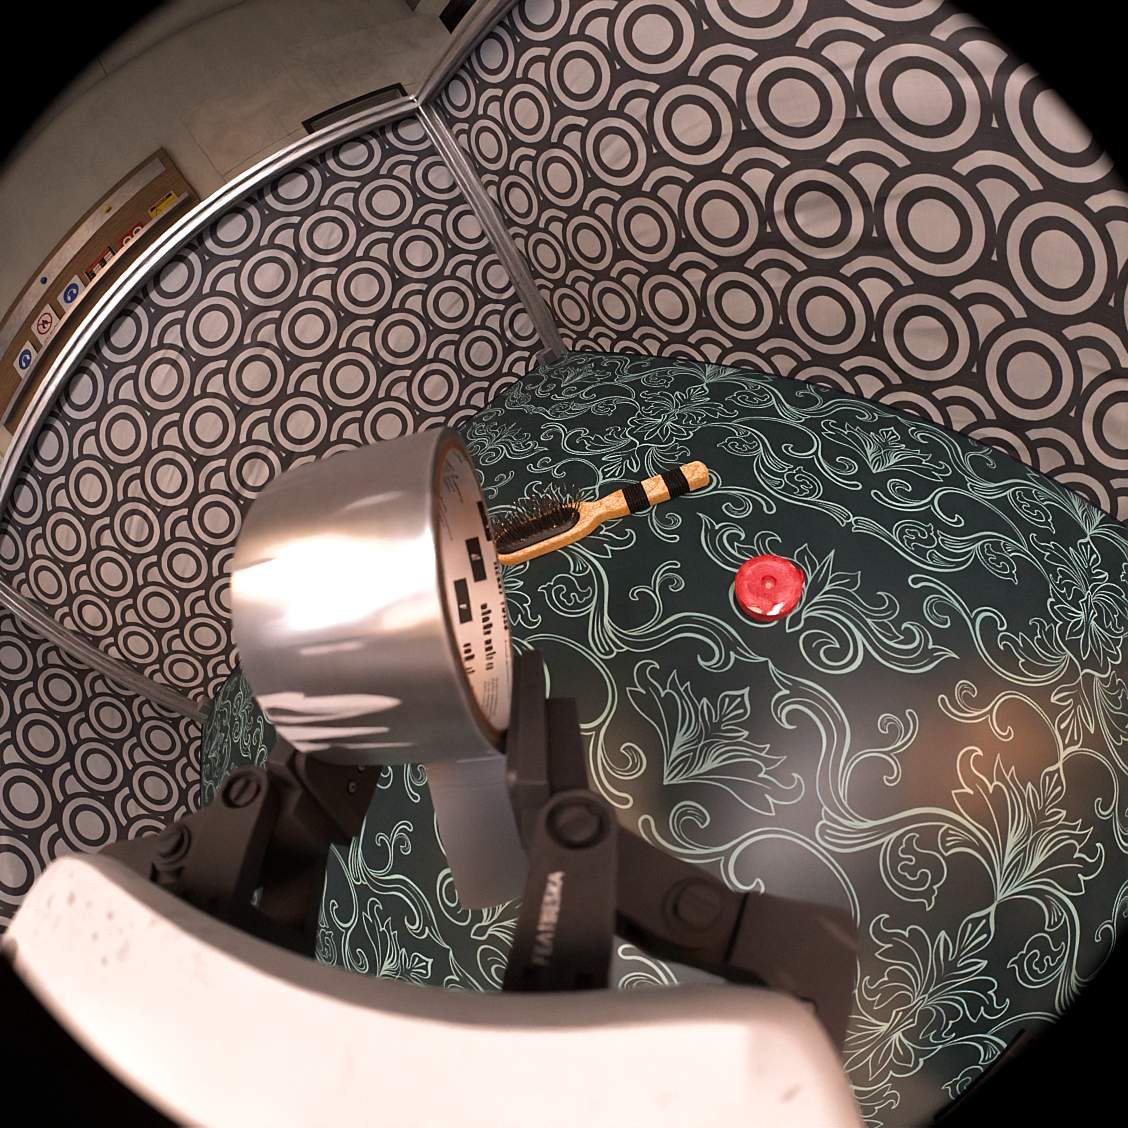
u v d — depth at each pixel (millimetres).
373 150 293
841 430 289
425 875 208
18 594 170
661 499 329
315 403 467
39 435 159
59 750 157
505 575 365
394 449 56
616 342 551
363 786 69
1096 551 87
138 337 234
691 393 420
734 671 221
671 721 220
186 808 322
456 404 620
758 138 155
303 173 260
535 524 360
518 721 61
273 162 214
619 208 323
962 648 145
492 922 172
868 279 197
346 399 496
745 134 158
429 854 219
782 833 149
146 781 284
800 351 321
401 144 308
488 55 170
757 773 177
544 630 307
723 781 183
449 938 170
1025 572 133
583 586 317
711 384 416
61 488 215
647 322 466
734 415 365
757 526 276
